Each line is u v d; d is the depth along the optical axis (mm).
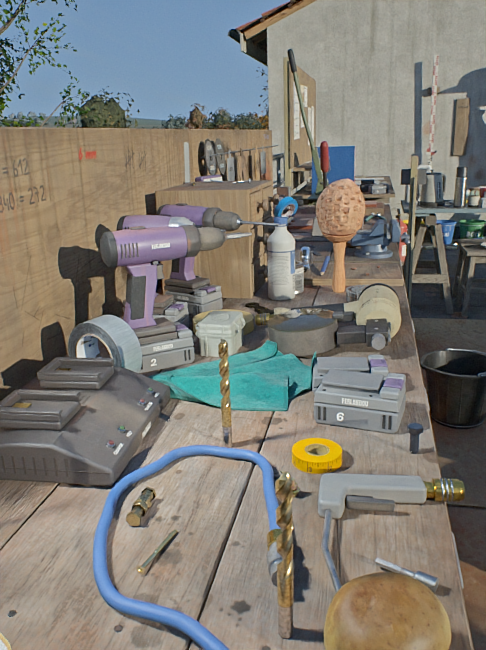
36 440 721
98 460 714
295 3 6897
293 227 2486
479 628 1562
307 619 514
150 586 558
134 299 1046
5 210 961
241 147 2641
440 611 441
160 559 593
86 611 531
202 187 1564
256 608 528
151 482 727
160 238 1030
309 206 3418
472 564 1792
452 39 6501
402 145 6925
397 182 7058
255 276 1553
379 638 418
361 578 461
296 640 493
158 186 1639
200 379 969
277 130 7160
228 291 1541
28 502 696
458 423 2579
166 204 1400
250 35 6939
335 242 1514
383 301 1160
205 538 622
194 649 488
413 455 766
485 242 4193
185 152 1863
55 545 620
